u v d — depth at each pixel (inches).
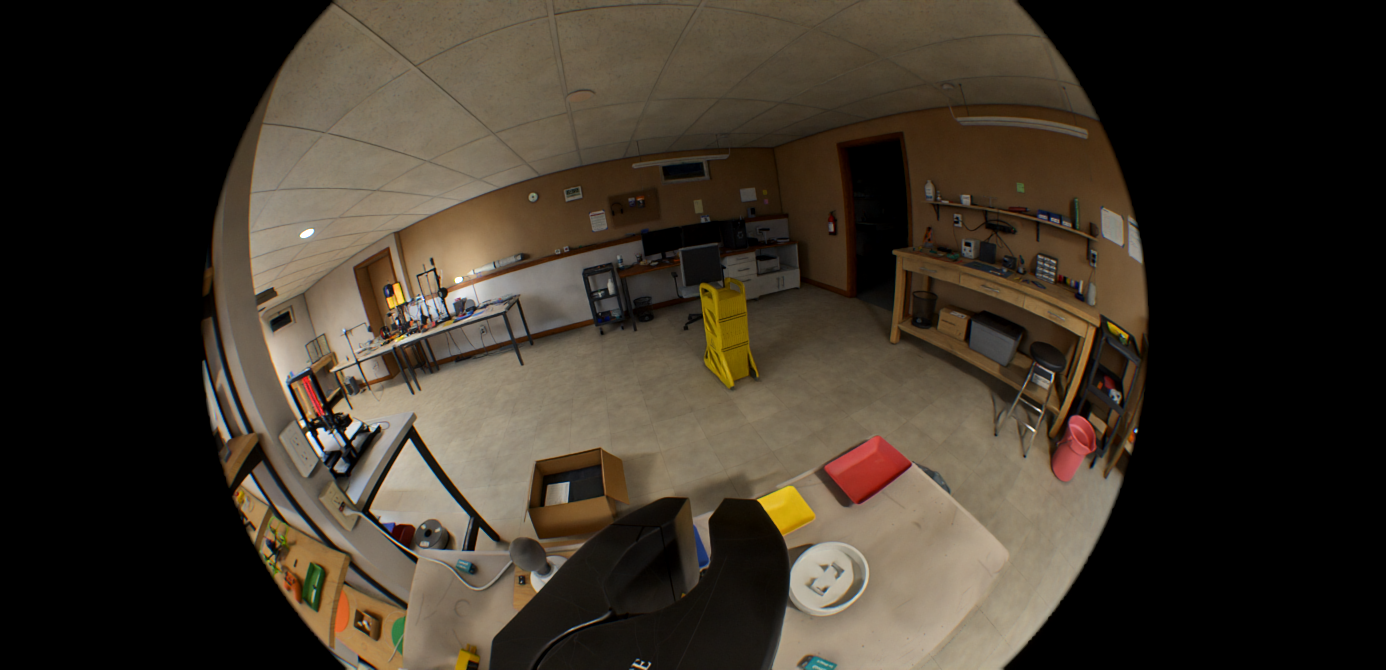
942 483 34.41
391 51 12.60
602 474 59.82
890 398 67.97
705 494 55.45
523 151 90.20
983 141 44.06
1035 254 39.14
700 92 70.16
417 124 37.54
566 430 82.07
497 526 49.23
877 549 13.51
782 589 2.09
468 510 40.76
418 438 34.73
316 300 102.53
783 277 161.12
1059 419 23.68
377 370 130.34
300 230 34.50
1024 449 30.69
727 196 170.51
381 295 135.52
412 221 119.12
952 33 14.72
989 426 43.54
